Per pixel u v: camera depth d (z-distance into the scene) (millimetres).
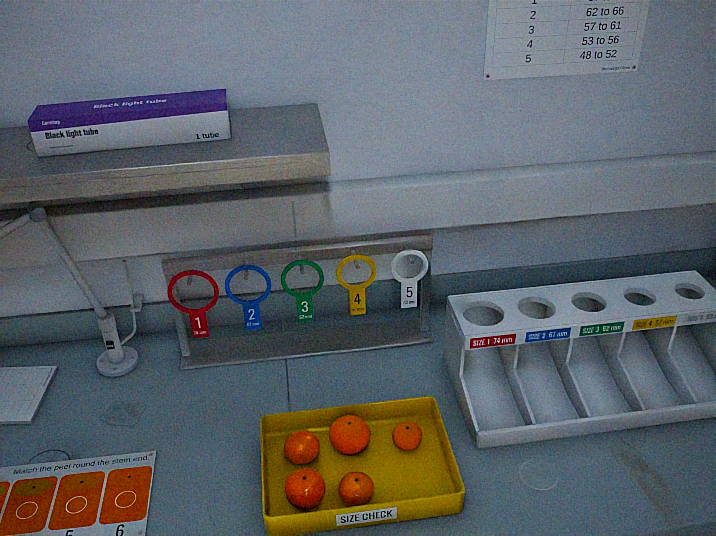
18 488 1089
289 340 1385
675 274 1291
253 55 1160
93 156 1047
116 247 1265
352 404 1238
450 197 1303
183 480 1102
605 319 1183
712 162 1338
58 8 1077
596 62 1243
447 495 1005
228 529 1023
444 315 1451
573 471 1096
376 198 1282
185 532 1020
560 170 1315
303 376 1303
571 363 1279
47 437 1187
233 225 1273
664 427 1168
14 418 1216
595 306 1305
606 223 1447
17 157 1053
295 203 1266
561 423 1137
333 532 1015
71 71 1133
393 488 1073
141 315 1400
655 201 1371
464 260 1450
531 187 1314
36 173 1001
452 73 1224
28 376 1309
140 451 1156
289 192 1266
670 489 1060
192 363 1334
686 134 1356
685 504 1035
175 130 1064
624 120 1321
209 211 1251
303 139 1078
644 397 1220
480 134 1297
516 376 1205
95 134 1046
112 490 1083
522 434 1136
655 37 1237
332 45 1169
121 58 1133
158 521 1037
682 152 1377
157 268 1361
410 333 1394
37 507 1058
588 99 1287
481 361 1281
